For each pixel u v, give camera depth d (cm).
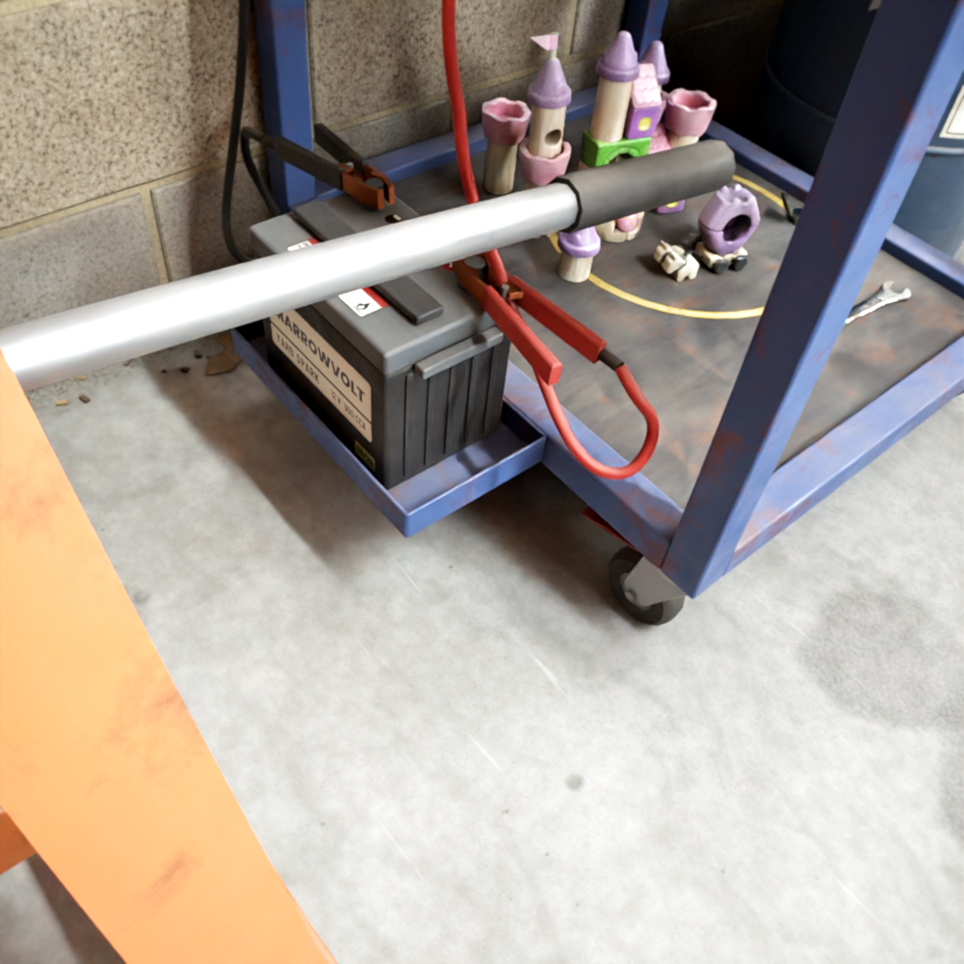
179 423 97.4
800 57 112.0
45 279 91.2
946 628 87.3
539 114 91.8
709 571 71.1
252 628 81.5
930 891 70.2
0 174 81.5
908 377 88.9
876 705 81.1
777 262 103.1
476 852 69.9
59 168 84.9
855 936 67.6
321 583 85.3
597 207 43.0
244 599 83.4
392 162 107.8
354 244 35.9
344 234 72.8
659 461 80.7
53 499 15.9
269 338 82.4
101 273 95.1
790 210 107.0
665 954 65.9
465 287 69.9
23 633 16.5
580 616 85.1
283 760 73.5
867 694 81.8
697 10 130.9
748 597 88.0
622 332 92.3
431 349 68.0
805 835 72.6
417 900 67.1
